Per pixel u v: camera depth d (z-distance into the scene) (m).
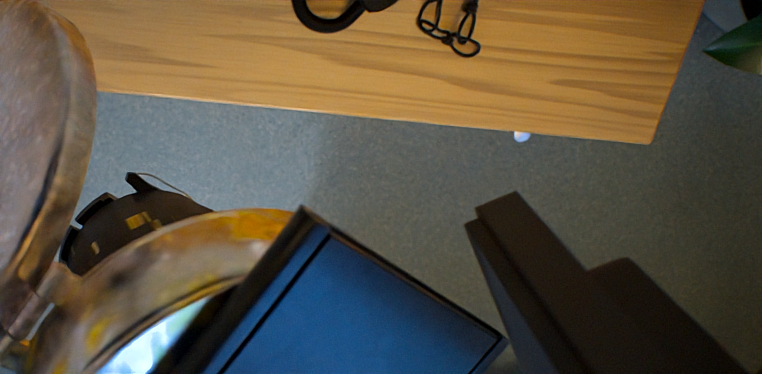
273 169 1.018
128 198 0.120
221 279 0.076
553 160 0.993
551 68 0.421
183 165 1.021
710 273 1.062
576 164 0.994
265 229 0.084
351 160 1.006
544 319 0.067
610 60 0.417
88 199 1.053
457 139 0.985
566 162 0.993
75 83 0.088
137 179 0.121
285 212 0.090
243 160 1.014
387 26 0.414
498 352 0.092
